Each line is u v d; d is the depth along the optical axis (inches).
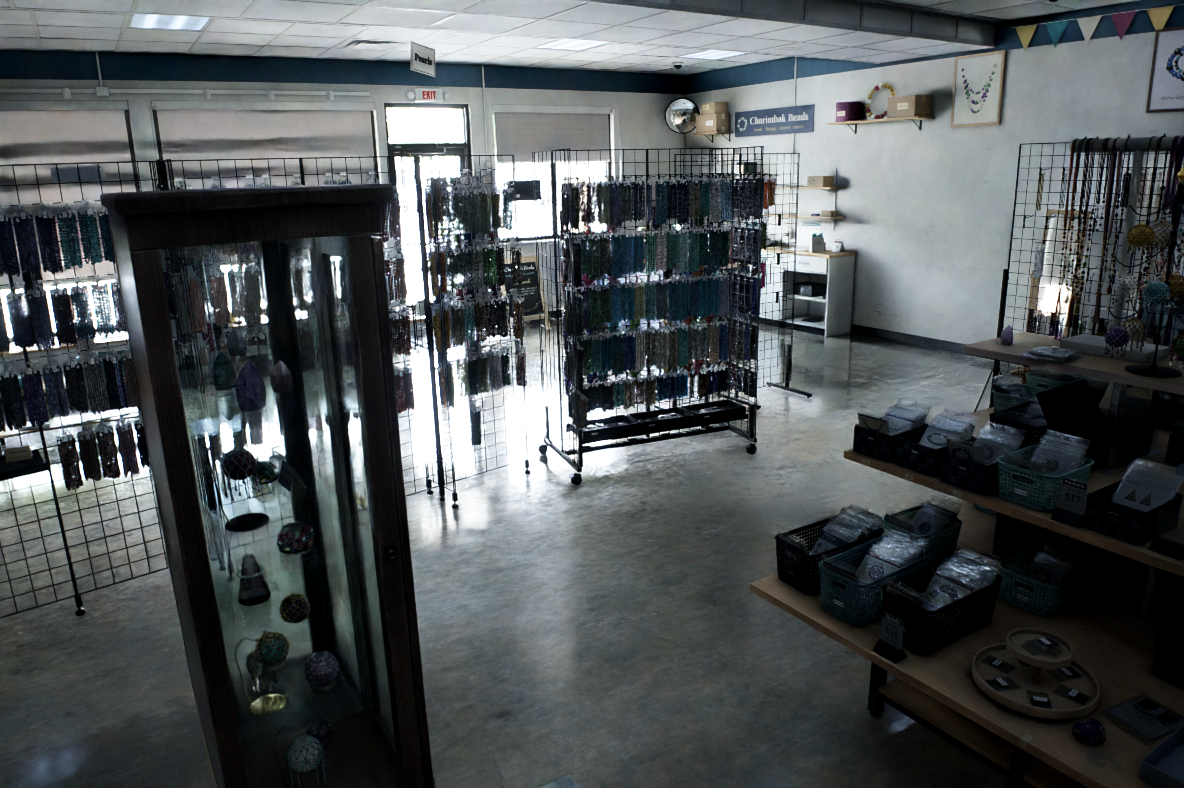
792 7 228.20
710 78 406.07
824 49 281.89
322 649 88.57
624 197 190.05
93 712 111.40
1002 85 279.77
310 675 62.30
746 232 199.75
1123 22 243.09
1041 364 101.36
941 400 250.71
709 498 180.95
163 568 145.77
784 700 111.14
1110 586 99.52
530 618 133.89
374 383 54.42
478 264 177.12
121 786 97.28
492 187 177.49
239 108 313.96
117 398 134.84
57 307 126.50
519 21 217.61
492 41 299.68
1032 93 271.99
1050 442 93.05
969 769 96.76
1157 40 236.29
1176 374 91.81
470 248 174.49
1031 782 87.93
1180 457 98.96
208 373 141.47
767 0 222.95
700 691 113.71
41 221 122.68
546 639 127.68
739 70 388.06
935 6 249.49
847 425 229.06
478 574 149.20
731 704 110.69
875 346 328.23
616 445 206.07
